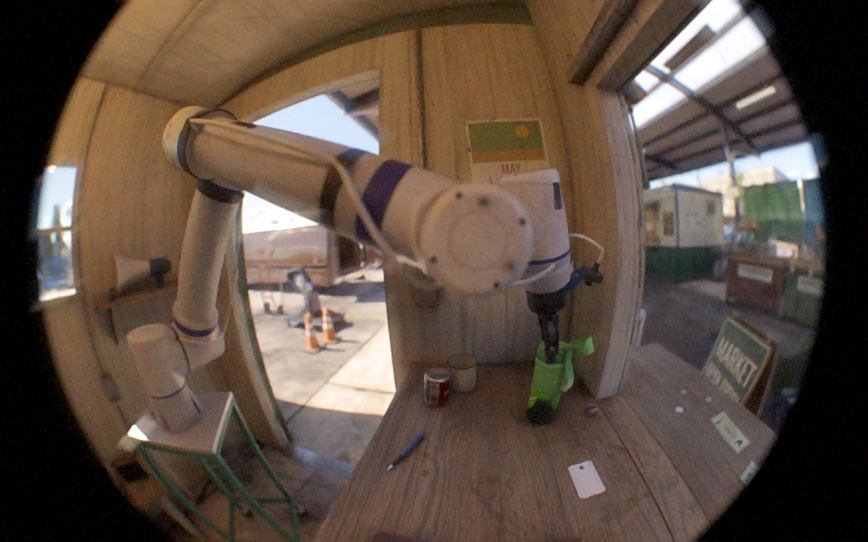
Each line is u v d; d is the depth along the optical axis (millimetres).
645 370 516
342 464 1058
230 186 422
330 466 1022
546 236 343
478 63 713
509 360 775
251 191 251
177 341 398
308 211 236
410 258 234
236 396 1060
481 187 198
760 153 2133
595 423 391
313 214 237
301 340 2986
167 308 749
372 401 1793
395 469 349
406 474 336
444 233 201
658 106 4521
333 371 2256
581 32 377
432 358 817
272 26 577
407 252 228
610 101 419
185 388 376
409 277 222
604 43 298
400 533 195
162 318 703
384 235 224
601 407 437
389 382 2105
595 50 331
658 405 351
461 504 258
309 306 3529
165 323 717
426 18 721
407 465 361
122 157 417
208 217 405
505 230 196
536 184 323
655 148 6982
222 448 656
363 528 198
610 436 332
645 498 135
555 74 631
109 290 355
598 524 136
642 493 150
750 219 2498
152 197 662
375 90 4291
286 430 1163
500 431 446
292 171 220
